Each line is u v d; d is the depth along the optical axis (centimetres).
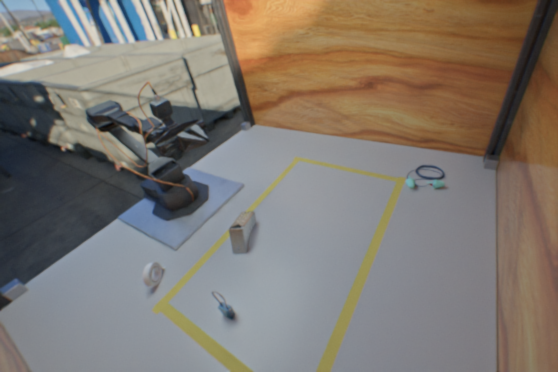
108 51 474.3
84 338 62.0
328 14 94.2
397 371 48.3
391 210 80.6
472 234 69.5
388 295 59.7
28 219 265.1
